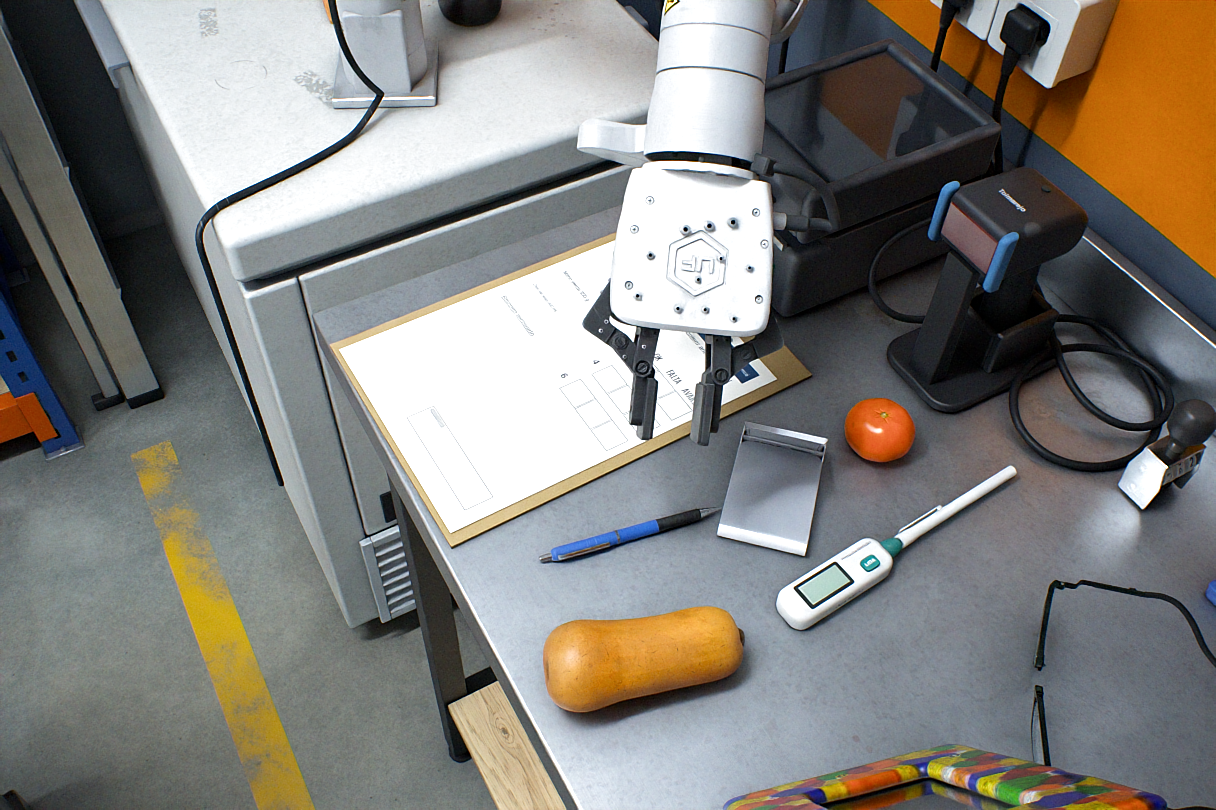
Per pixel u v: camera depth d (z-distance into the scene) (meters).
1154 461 0.831
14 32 1.973
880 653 0.784
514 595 0.809
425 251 1.249
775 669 0.775
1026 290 0.891
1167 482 0.843
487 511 0.849
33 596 1.819
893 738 0.745
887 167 0.901
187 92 1.265
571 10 1.383
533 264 1.025
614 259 0.720
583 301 0.991
